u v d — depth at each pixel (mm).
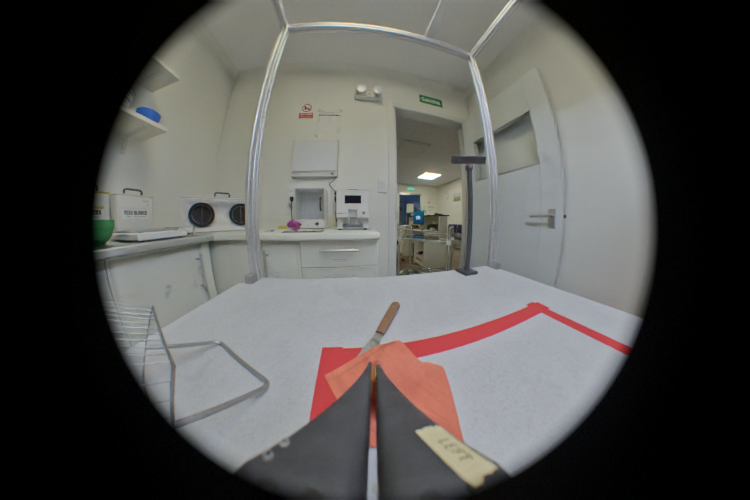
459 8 438
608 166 317
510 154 919
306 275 613
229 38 488
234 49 589
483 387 106
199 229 532
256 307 256
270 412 81
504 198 923
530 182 711
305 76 986
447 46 416
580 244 491
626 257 258
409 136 2305
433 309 280
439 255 2716
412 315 265
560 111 484
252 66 802
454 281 414
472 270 466
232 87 852
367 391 58
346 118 1092
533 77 503
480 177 1272
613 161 288
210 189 882
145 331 167
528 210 742
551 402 61
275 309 261
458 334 200
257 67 829
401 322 245
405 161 3450
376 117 1134
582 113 370
